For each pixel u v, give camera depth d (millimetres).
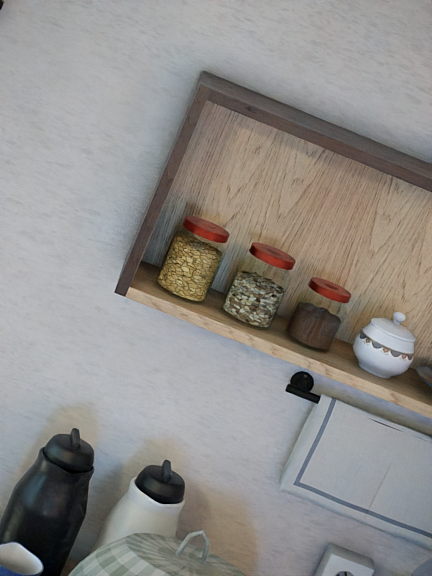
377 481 2313
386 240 2272
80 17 2208
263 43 2213
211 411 2369
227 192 2256
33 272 2313
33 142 2259
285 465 2392
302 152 2238
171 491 2212
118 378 2357
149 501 2202
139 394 2364
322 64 2220
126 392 2363
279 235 2272
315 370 2139
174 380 2357
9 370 2357
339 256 2280
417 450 2304
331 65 2220
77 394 2366
